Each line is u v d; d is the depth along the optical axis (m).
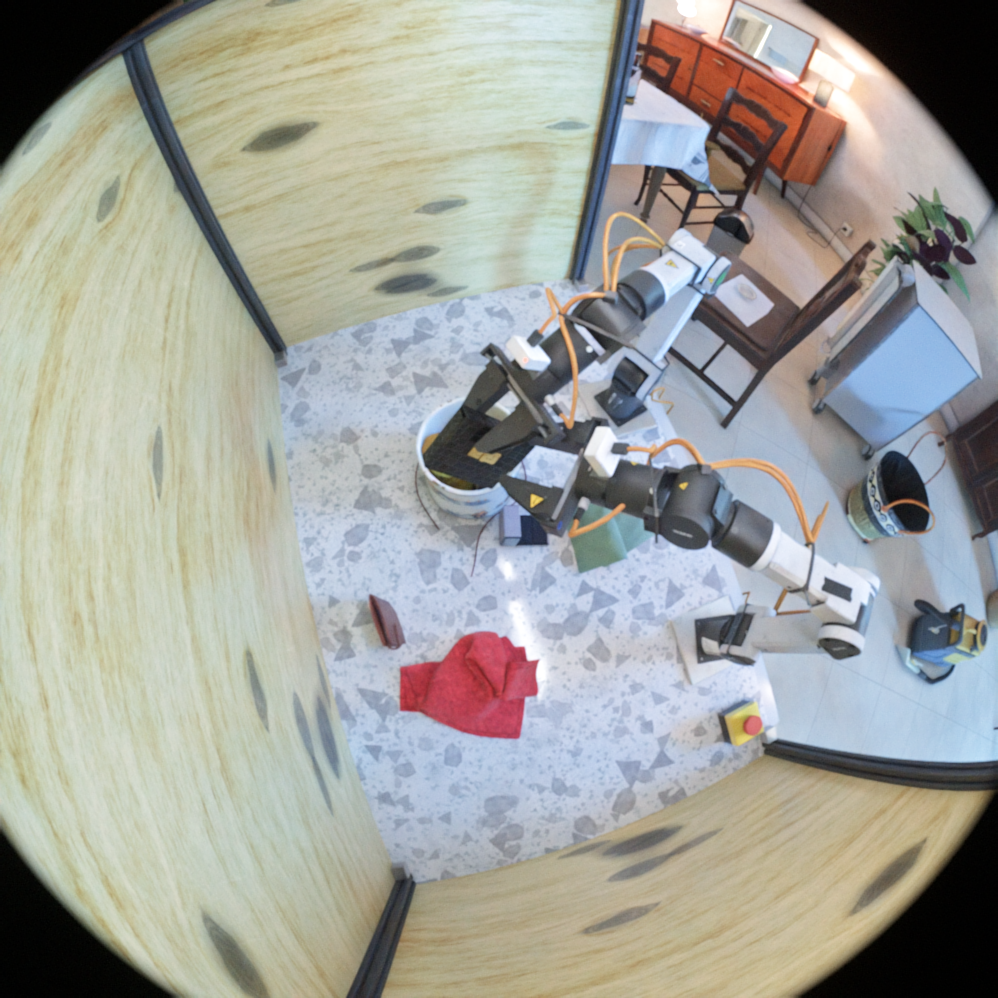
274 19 0.295
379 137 0.582
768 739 0.692
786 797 0.503
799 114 1.595
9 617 0.156
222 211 0.598
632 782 0.701
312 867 0.399
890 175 1.439
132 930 0.107
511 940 0.398
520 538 0.776
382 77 0.470
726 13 1.593
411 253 0.869
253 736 0.431
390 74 0.469
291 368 0.983
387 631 0.675
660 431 0.935
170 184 0.459
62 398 0.253
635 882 0.465
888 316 1.259
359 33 0.377
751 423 1.764
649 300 0.468
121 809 0.186
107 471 0.311
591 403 0.940
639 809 0.682
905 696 1.328
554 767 0.715
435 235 0.840
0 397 0.172
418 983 0.314
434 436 0.772
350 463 0.903
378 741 0.728
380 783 0.700
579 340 0.469
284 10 0.286
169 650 0.340
